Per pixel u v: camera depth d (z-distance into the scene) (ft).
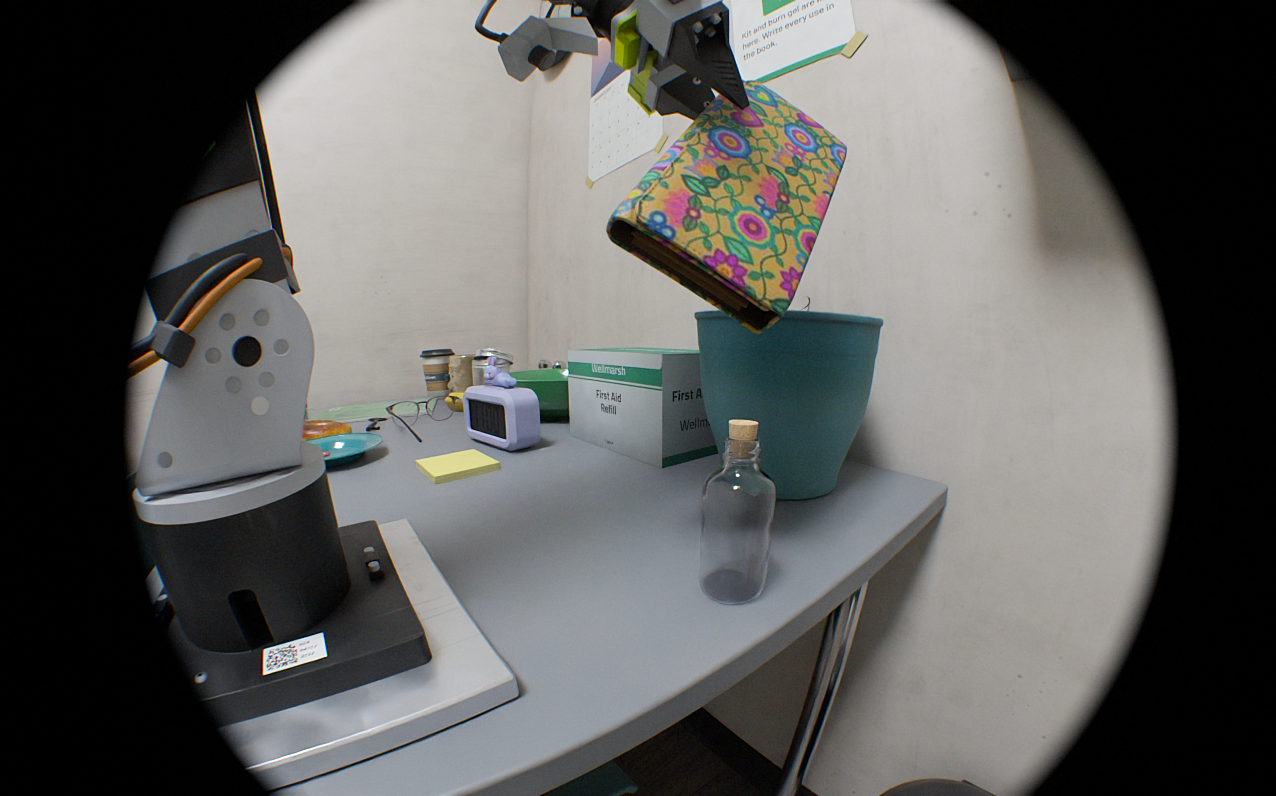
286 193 2.496
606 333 2.982
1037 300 0.971
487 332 3.947
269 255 0.384
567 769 0.433
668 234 0.615
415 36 2.685
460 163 3.373
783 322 1.005
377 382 3.388
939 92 1.020
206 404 0.351
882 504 1.159
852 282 1.505
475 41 3.040
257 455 0.409
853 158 1.368
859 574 0.854
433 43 2.813
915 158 1.176
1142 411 0.748
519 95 3.500
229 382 0.371
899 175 1.244
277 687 0.347
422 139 3.088
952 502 1.302
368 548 0.649
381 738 0.369
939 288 1.234
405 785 0.338
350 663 0.415
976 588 1.233
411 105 2.918
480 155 3.464
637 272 2.594
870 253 1.417
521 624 0.666
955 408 1.261
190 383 0.333
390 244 3.192
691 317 2.271
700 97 0.826
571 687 0.532
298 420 0.445
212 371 0.352
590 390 1.805
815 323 0.988
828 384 1.041
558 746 0.429
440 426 2.205
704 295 0.710
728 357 1.126
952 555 1.310
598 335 3.073
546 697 0.509
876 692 1.590
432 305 3.562
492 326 3.965
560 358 3.636
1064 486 0.971
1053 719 0.941
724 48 0.647
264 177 0.470
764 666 2.160
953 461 1.288
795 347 1.015
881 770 1.550
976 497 1.227
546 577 0.817
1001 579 1.155
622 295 2.760
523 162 3.741
